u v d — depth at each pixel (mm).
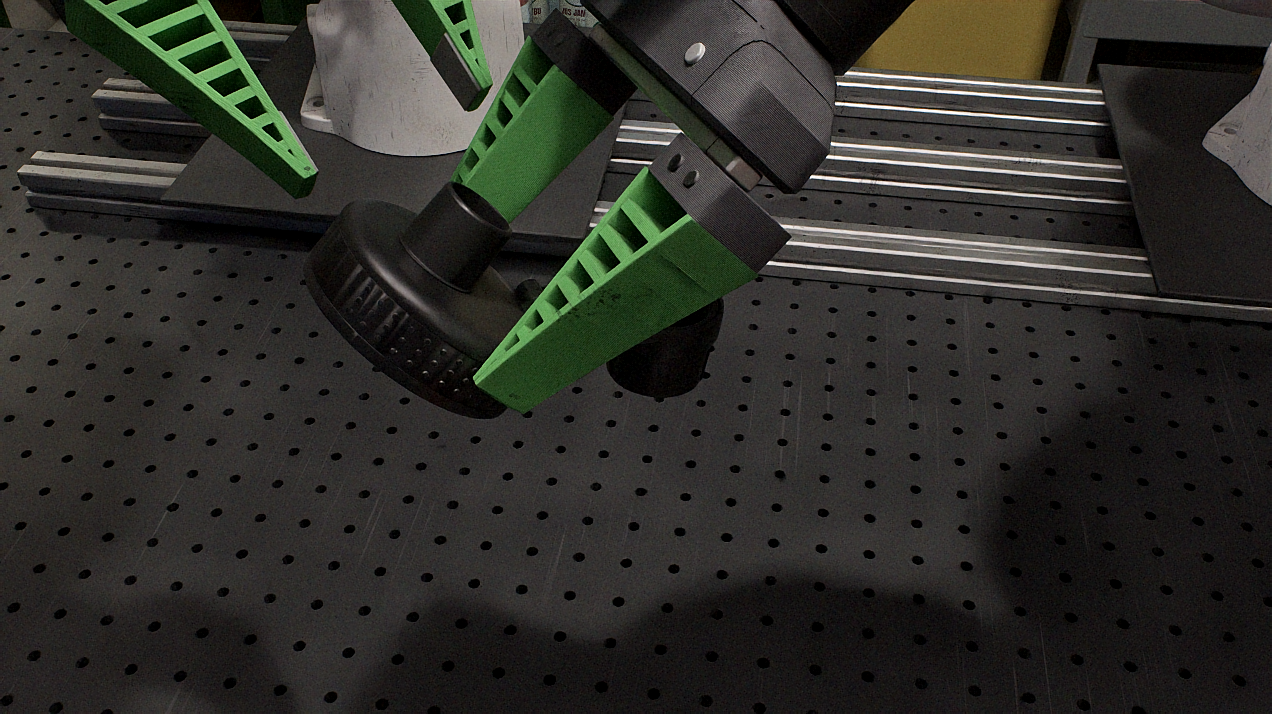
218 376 729
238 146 326
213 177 827
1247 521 643
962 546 630
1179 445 685
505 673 572
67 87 992
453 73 351
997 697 563
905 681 569
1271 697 563
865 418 702
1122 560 623
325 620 595
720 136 290
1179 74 936
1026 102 924
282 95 911
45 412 705
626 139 876
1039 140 931
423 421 700
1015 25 1803
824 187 876
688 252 274
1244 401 713
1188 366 736
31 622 594
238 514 646
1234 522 643
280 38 993
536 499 655
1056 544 631
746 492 658
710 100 275
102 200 848
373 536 635
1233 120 866
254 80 316
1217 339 755
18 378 727
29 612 599
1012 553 627
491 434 692
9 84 996
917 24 1821
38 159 856
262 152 320
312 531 638
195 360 739
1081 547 630
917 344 751
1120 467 673
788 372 732
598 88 355
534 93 350
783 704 560
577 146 363
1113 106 899
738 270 280
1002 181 850
